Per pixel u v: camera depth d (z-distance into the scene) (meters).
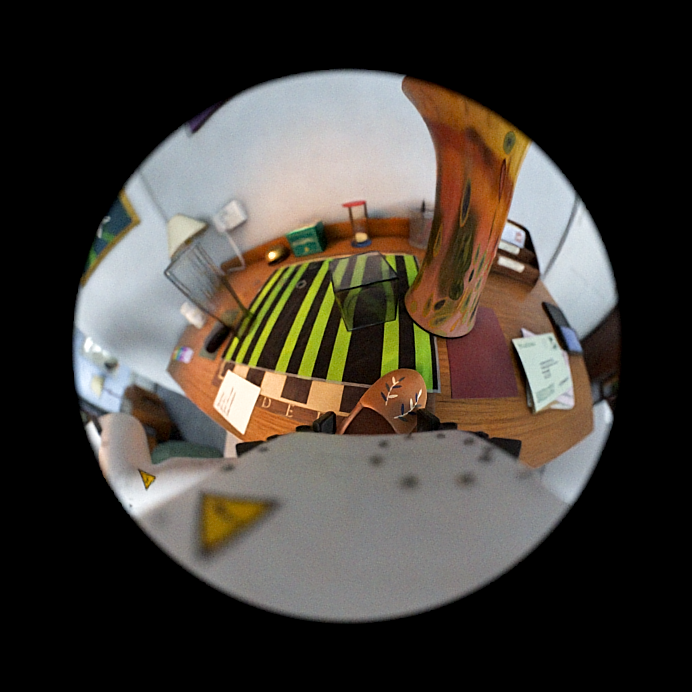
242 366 0.231
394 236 0.371
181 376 0.271
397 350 0.189
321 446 0.050
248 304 0.332
